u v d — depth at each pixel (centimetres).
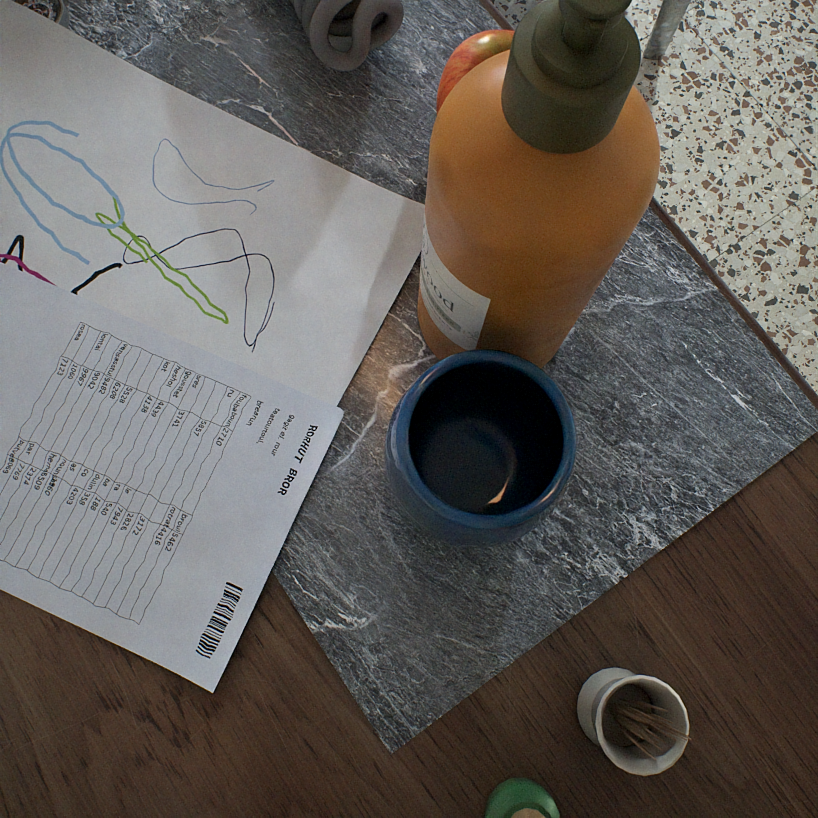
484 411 40.0
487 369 35.0
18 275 42.7
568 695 38.3
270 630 38.8
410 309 42.5
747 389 41.7
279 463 40.4
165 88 45.2
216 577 39.2
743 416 41.4
